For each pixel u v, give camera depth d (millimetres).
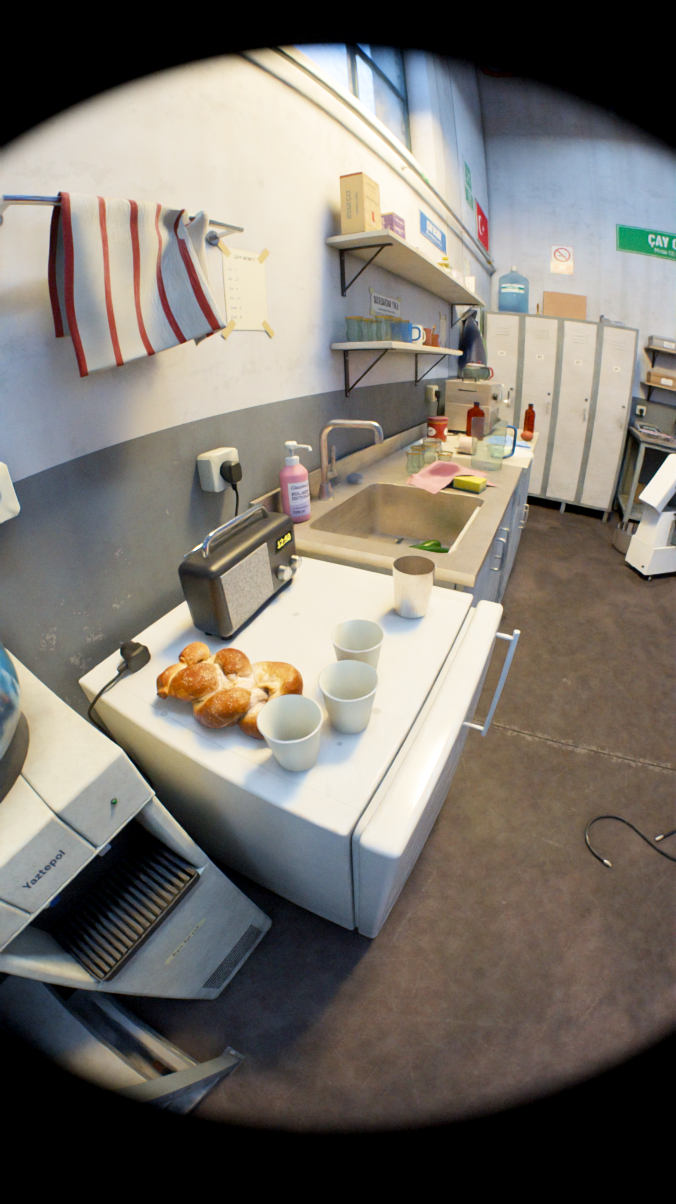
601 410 2702
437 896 937
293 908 925
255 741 512
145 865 502
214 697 500
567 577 2412
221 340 740
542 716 1497
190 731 525
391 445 1645
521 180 2118
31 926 332
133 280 440
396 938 834
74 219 312
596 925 760
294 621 740
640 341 2521
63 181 311
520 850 1030
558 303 2461
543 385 2838
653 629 1900
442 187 1484
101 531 641
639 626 1934
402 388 1650
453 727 524
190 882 471
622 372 2446
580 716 1470
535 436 2159
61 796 294
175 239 470
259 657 658
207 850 999
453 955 772
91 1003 523
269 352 880
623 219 1937
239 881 996
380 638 583
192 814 736
